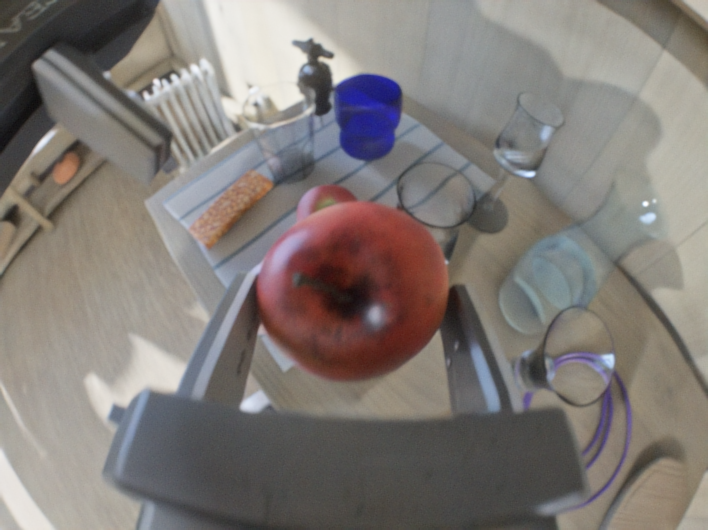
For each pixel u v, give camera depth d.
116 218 1.456
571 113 0.332
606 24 0.198
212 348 0.080
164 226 0.389
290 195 0.401
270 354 0.319
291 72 0.835
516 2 0.271
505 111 0.427
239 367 0.094
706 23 0.054
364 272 0.094
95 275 1.310
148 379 1.105
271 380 0.308
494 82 0.403
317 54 0.324
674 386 0.269
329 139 0.443
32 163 1.076
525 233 0.375
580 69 0.274
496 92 0.414
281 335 0.098
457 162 0.423
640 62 0.195
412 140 0.441
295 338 0.096
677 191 0.246
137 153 0.072
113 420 0.057
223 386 0.081
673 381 0.273
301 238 0.098
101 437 0.973
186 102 1.103
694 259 0.260
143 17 0.085
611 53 0.221
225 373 0.083
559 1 0.224
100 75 0.060
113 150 0.076
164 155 0.085
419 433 0.053
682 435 0.233
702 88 0.138
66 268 1.332
